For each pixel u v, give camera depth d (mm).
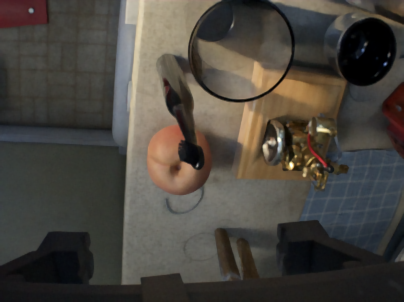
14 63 1305
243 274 552
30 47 1291
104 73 1383
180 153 279
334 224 631
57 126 1443
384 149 576
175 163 448
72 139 1379
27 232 946
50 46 1304
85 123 1458
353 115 540
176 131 456
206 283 92
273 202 587
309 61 491
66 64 1343
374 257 110
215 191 559
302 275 93
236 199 572
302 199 594
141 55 453
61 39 1300
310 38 477
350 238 655
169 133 454
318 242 124
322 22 470
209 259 619
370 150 572
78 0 1250
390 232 672
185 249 600
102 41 1330
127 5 562
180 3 433
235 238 607
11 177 1139
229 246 564
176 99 346
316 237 128
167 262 607
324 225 628
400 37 496
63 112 1422
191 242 596
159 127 499
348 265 107
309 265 129
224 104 500
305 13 461
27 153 1273
